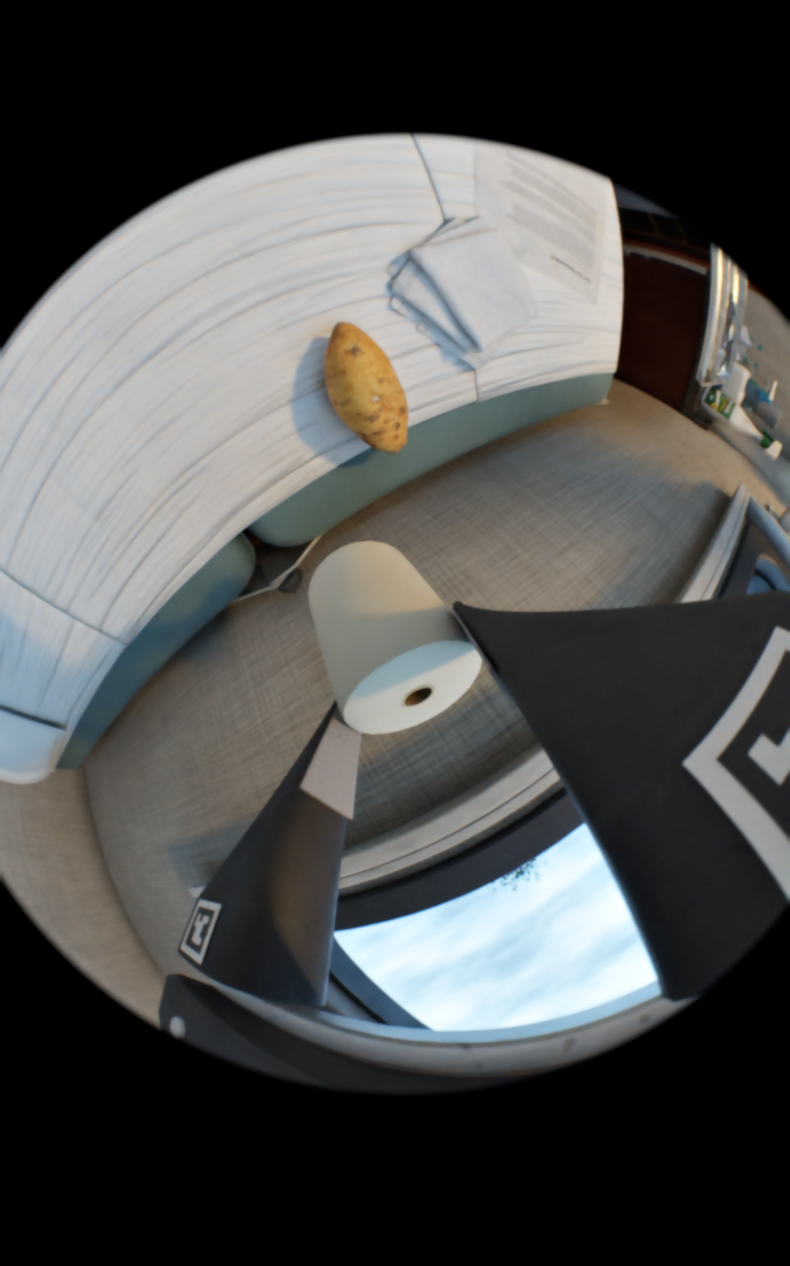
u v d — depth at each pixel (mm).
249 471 174
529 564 275
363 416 150
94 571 131
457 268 85
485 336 138
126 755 297
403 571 117
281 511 222
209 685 309
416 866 177
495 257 74
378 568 114
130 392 72
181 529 171
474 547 300
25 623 84
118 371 54
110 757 306
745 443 260
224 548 217
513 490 324
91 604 144
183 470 140
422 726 234
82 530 104
